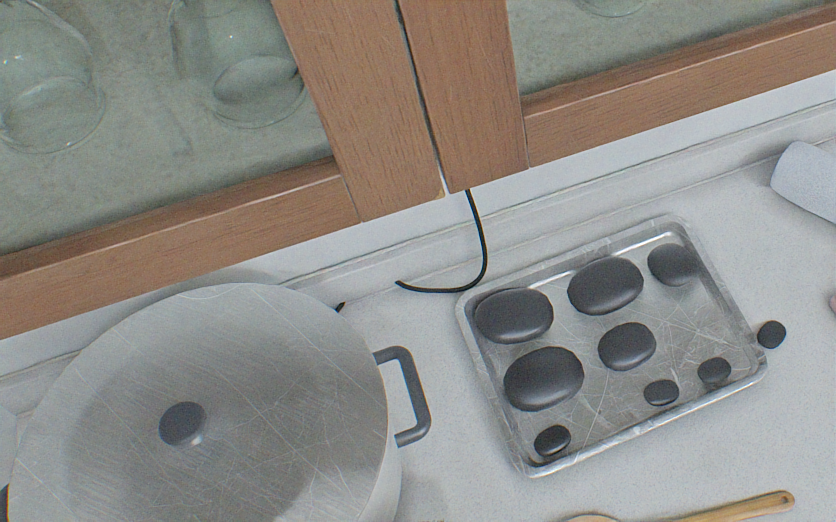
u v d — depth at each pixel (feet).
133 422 2.888
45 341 3.379
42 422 2.929
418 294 3.853
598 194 3.942
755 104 3.994
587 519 3.324
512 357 3.691
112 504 2.754
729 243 4.008
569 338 3.740
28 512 2.774
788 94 4.033
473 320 3.772
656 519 3.368
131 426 2.881
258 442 2.858
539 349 3.641
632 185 3.991
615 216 4.076
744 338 3.697
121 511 2.743
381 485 2.977
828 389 3.649
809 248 4.000
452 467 3.461
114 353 3.042
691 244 3.930
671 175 4.050
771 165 4.238
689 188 4.162
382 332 3.757
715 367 3.643
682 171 4.060
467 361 3.693
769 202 4.127
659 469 3.468
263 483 2.794
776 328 3.757
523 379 3.545
